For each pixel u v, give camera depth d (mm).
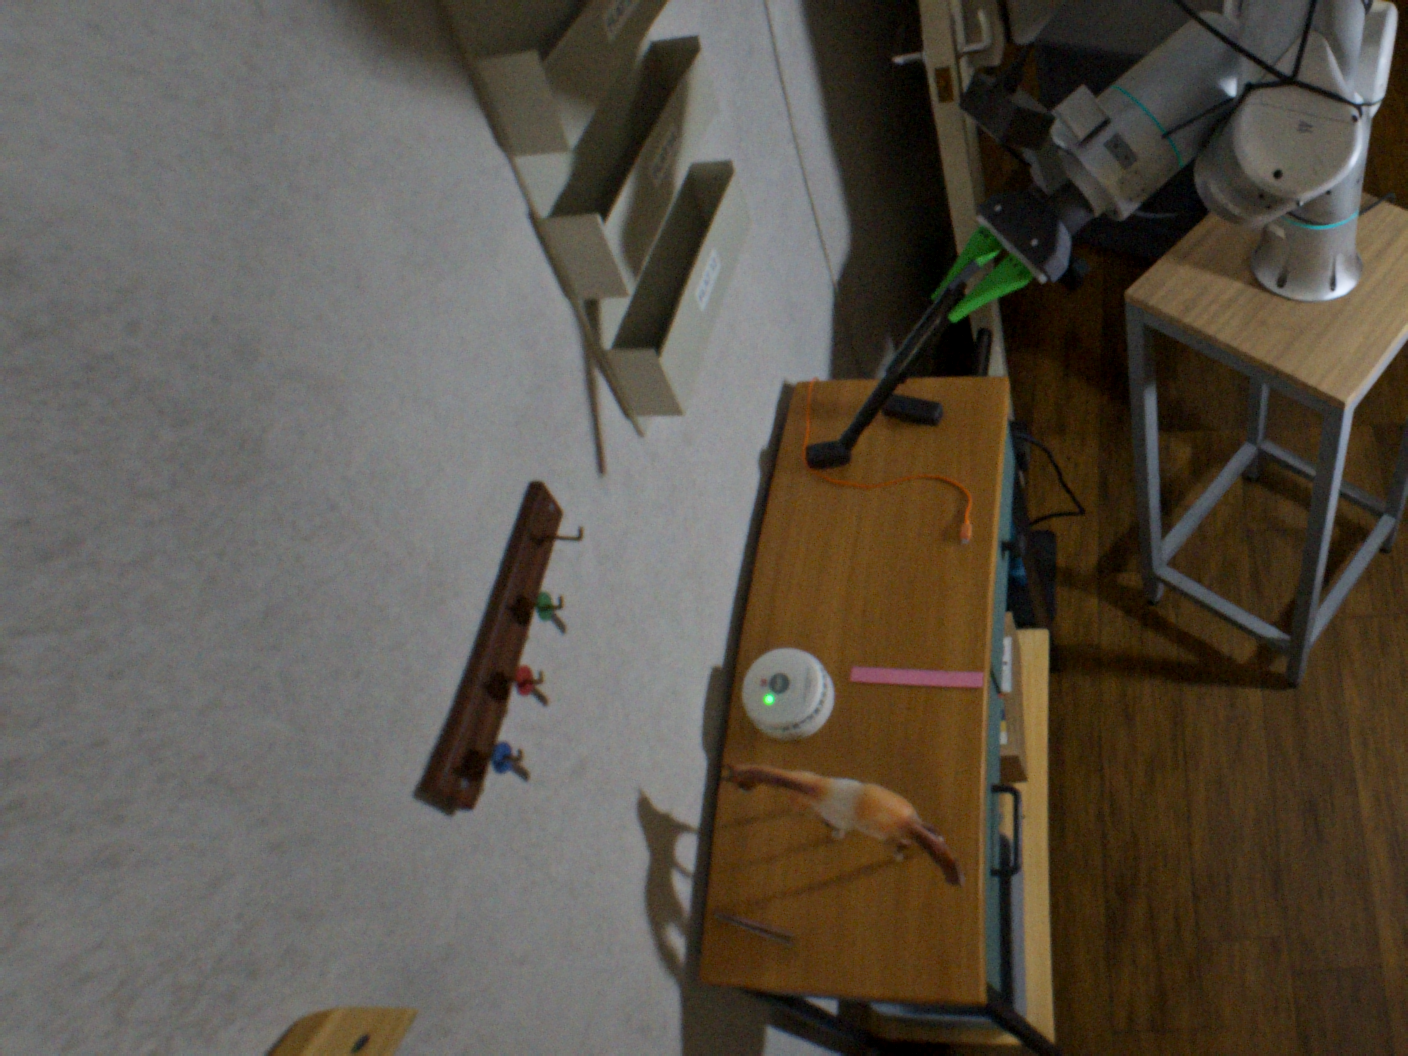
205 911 429
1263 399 2105
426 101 564
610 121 831
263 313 447
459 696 575
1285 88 821
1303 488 2307
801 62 1416
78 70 392
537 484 701
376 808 501
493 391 654
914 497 1257
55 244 381
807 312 1478
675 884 861
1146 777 1840
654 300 944
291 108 464
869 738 1041
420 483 559
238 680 433
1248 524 2234
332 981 480
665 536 962
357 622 496
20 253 374
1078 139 893
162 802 411
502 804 610
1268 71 819
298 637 460
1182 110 919
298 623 461
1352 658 2039
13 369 371
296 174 466
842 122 1646
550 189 728
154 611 405
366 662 501
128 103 403
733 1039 913
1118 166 904
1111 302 2643
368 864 496
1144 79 918
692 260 1038
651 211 828
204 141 425
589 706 759
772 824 957
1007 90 823
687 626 995
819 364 1534
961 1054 1450
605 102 817
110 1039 411
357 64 504
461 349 612
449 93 588
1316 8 823
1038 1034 1204
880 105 1893
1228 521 2235
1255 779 1855
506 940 595
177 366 412
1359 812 1825
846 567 1180
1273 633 1916
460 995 554
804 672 1045
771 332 1321
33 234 377
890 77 1962
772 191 1319
